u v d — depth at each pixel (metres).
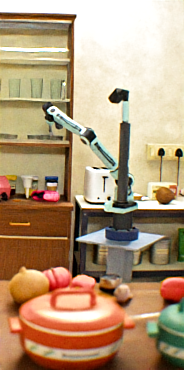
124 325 1.091
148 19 3.139
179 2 3.124
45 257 2.784
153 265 2.837
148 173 3.168
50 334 1.013
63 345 1.001
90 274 2.764
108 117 3.172
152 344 1.152
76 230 3.184
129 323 1.096
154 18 3.137
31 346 1.042
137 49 3.149
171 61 3.139
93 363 1.008
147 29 3.142
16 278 1.444
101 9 3.153
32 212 2.780
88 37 3.163
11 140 2.921
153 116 3.156
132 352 1.114
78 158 3.189
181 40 3.132
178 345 0.997
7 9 3.184
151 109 3.156
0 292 1.556
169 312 1.079
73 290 1.107
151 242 2.428
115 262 2.504
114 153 3.176
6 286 1.616
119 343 1.046
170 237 3.172
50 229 2.778
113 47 3.157
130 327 1.087
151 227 3.177
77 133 2.501
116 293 1.460
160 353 1.047
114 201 2.517
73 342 0.997
